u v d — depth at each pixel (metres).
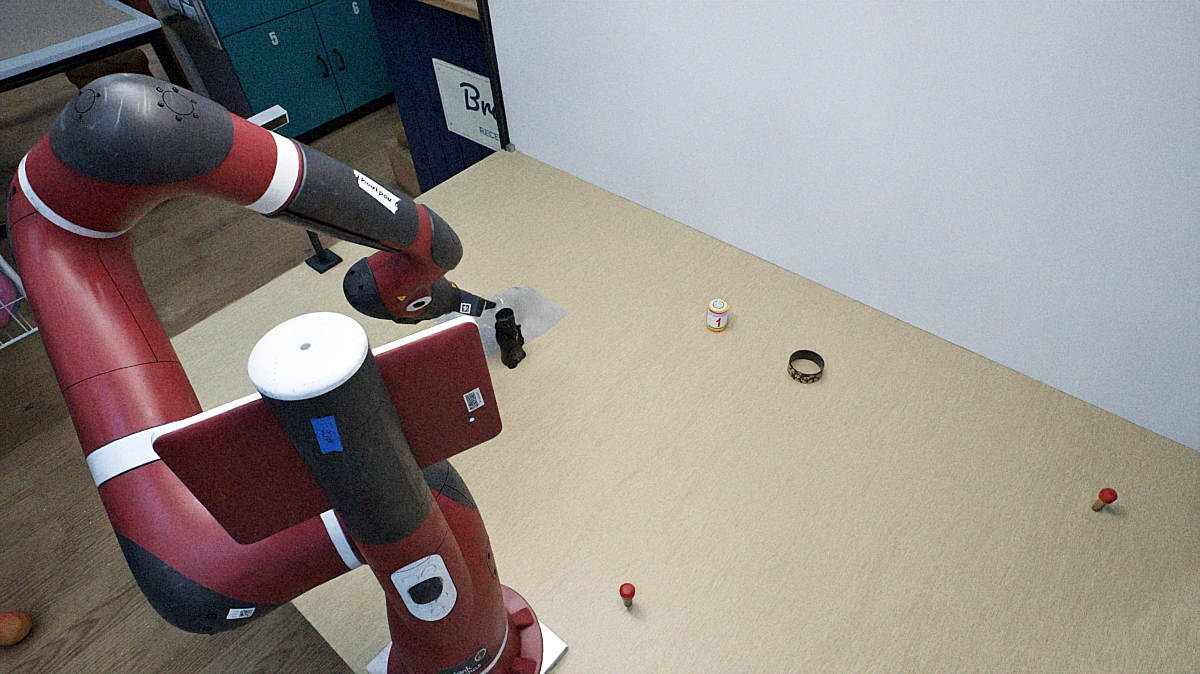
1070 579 0.989
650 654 0.933
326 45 3.297
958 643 0.931
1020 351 1.237
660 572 1.014
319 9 3.194
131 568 0.642
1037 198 1.064
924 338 1.332
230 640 1.736
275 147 0.713
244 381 1.305
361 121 3.628
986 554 1.019
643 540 1.051
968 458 1.137
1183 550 1.014
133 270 0.727
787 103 1.250
